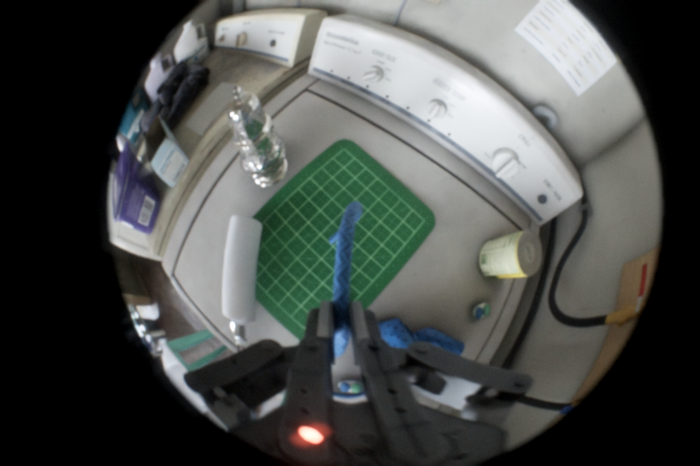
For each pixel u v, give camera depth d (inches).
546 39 7.40
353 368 9.71
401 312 11.56
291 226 11.49
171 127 9.73
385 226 12.84
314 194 12.37
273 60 15.01
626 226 6.01
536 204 15.16
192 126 11.12
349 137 14.17
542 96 13.10
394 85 13.79
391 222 13.00
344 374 9.42
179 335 22.88
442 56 11.01
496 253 11.88
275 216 11.39
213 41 12.74
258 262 10.34
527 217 16.35
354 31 11.04
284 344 9.21
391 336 9.23
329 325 3.30
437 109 12.80
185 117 11.04
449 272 13.01
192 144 10.84
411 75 12.65
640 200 4.22
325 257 11.47
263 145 8.76
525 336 12.12
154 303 21.02
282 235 11.20
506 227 15.25
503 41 10.89
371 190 13.30
